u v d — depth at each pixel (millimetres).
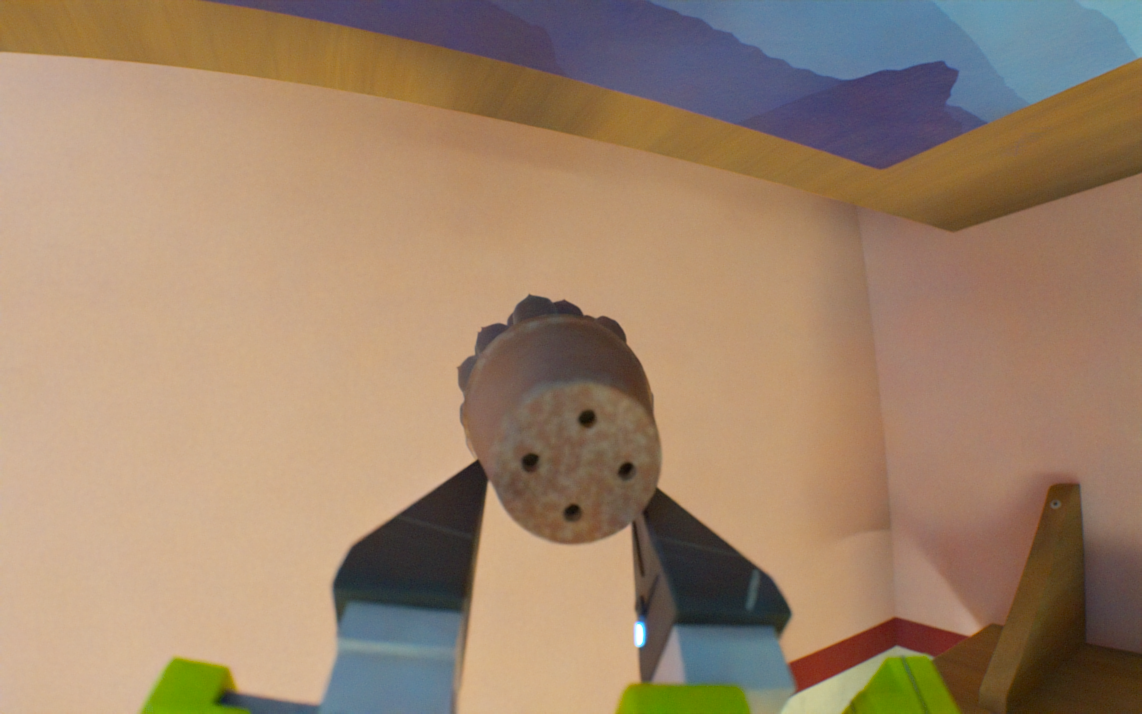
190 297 272
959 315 457
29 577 215
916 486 488
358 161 326
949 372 464
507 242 365
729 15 194
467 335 343
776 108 260
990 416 429
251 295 287
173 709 83
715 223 457
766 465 443
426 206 343
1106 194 348
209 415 269
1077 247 368
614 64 223
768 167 328
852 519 483
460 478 144
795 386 472
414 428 319
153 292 264
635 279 409
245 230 290
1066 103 245
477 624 317
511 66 222
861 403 513
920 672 102
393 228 331
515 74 228
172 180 275
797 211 510
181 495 257
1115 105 241
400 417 316
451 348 337
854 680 458
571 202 394
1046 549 331
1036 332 397
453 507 129
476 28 196
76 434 237
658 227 427
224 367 276
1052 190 360
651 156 435
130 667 231
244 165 294
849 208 552
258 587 267
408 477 313
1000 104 249
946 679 330
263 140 301
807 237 511
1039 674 298
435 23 192
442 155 353
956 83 234
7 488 217
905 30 199
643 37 206
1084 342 363
